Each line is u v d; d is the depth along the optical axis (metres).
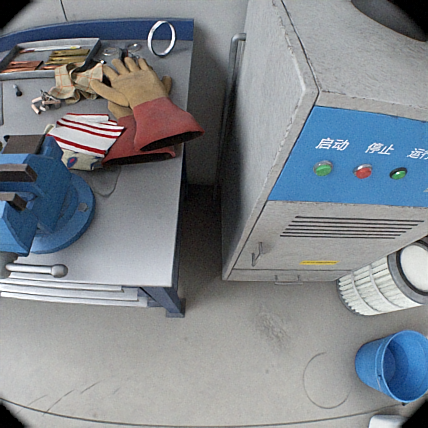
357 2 0.396
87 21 0.643
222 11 0.661
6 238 0.264
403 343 0.995
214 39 0.739
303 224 0.572
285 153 0.352
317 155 0.355
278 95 0.351
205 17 0.677
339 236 0.639
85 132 0.483
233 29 0.709
